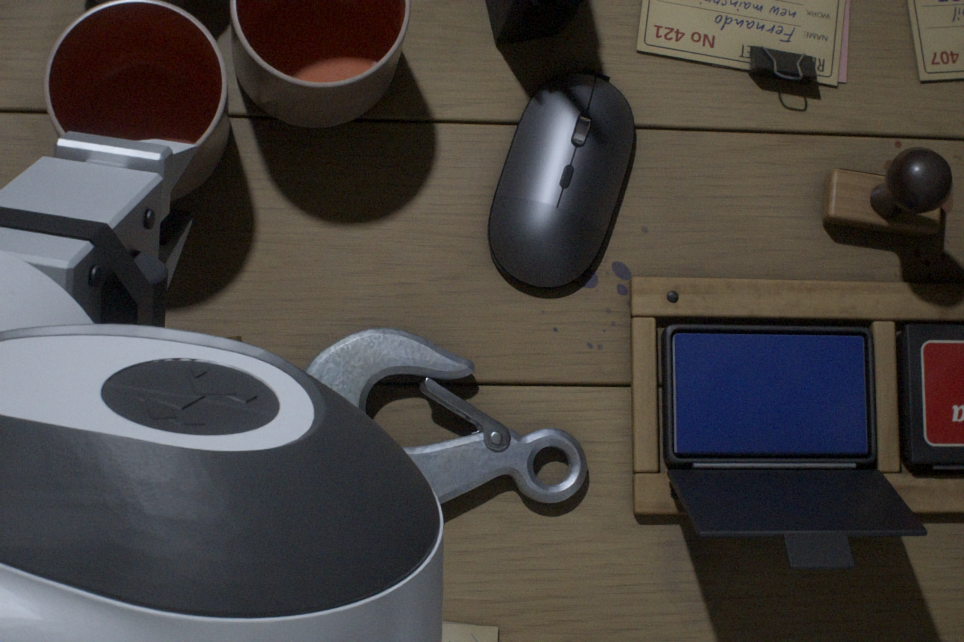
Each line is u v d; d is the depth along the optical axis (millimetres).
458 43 879
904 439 871
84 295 472
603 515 854
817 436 860
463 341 858
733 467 850
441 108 873
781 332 869
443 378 840
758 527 790
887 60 907
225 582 297
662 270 875
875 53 907
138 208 510
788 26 900
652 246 877
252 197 855
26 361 336
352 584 307
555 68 883
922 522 874
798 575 862
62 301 426
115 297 488
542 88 872
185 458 304
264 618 298
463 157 871
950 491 870
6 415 309
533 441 842
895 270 891
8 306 408
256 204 854
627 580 851
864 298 878
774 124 894
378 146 866
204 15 864
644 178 881
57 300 424
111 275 494
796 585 861
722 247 881
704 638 852
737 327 863
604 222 864
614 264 872
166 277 501
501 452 839
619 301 870
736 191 886
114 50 844
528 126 865
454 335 858
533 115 866
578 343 865
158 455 304
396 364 834
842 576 865
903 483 867
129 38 833
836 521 800
